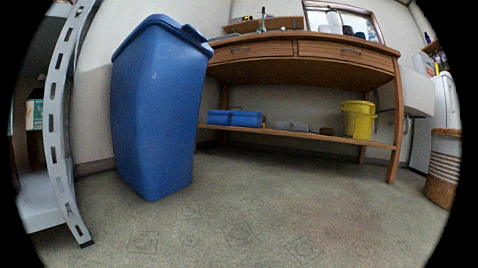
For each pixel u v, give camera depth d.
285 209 0.357
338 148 0.953
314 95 1.003
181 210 0.324
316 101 1.002
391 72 0.338
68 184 0.100
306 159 0.992
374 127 0.771
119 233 0.178
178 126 0.392
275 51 0.629
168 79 0.318
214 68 0.859
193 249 0.202
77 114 0.291
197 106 0.455
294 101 1.086
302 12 0.885
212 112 0.888
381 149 0.746
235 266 0.172
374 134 0.776
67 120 0.249
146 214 0.272
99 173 0.403
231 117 0.838
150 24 0.217
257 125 0.783
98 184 0.324
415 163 0.443
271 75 0.914
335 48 0.481
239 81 1.146
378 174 0.563
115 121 0.360
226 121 0.854
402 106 0.328
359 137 0.586
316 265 0.151
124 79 0.296
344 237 0.200
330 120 0.966
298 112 1.083
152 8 0.448
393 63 0.312
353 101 0.580
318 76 0.754
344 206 0.328
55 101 0.071
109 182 0.365
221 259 0.186
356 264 0.114
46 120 0.060
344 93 0.877
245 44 0.695
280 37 0.590
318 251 0.184
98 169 0.399
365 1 0.457
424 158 0.327
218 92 1.299
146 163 0.306
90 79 0.314
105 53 0.338
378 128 0.750
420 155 0.384
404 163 0.592
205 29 0.927
